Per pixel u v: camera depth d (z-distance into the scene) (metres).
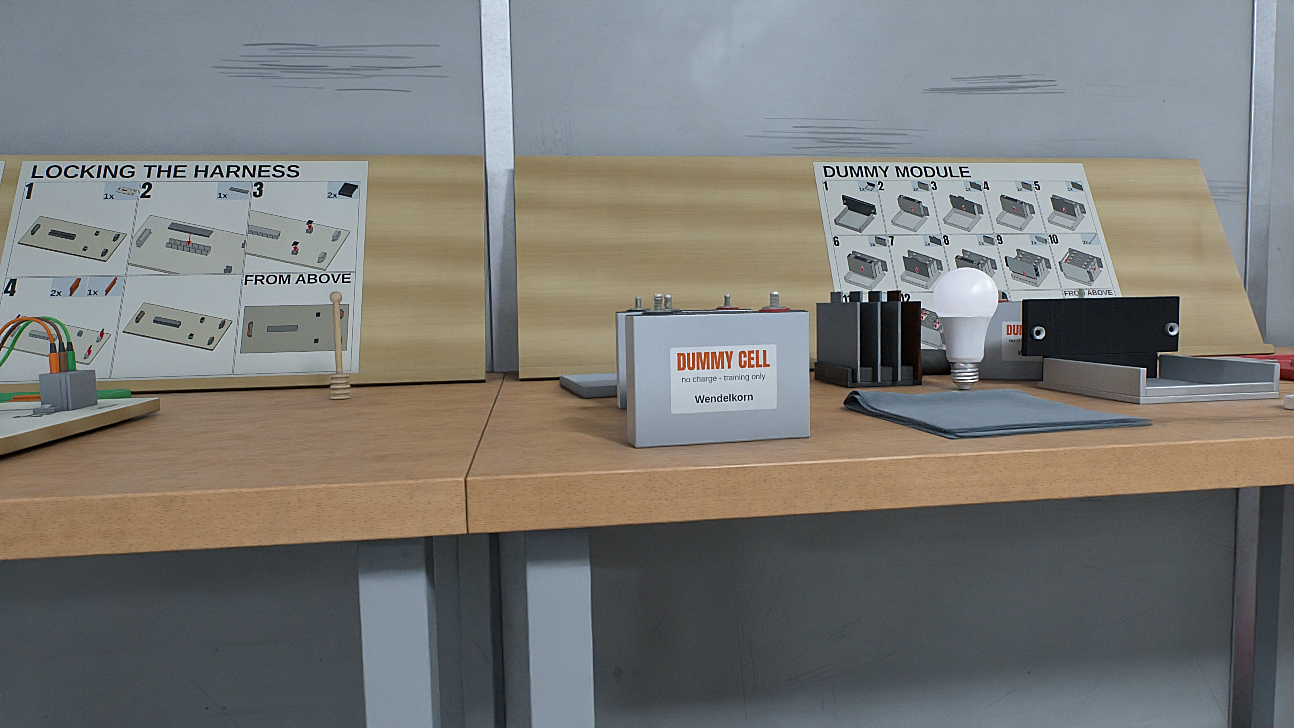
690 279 1.059
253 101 1.072
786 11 1.162
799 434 0.538
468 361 0.985
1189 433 0.525
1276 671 1.260
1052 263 1.134
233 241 1.001
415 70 1.097
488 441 0.552
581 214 1.073
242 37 1.064
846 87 1.182
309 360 0.961
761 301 1.060
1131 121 1.249
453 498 0.438
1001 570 1.273
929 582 1.257
